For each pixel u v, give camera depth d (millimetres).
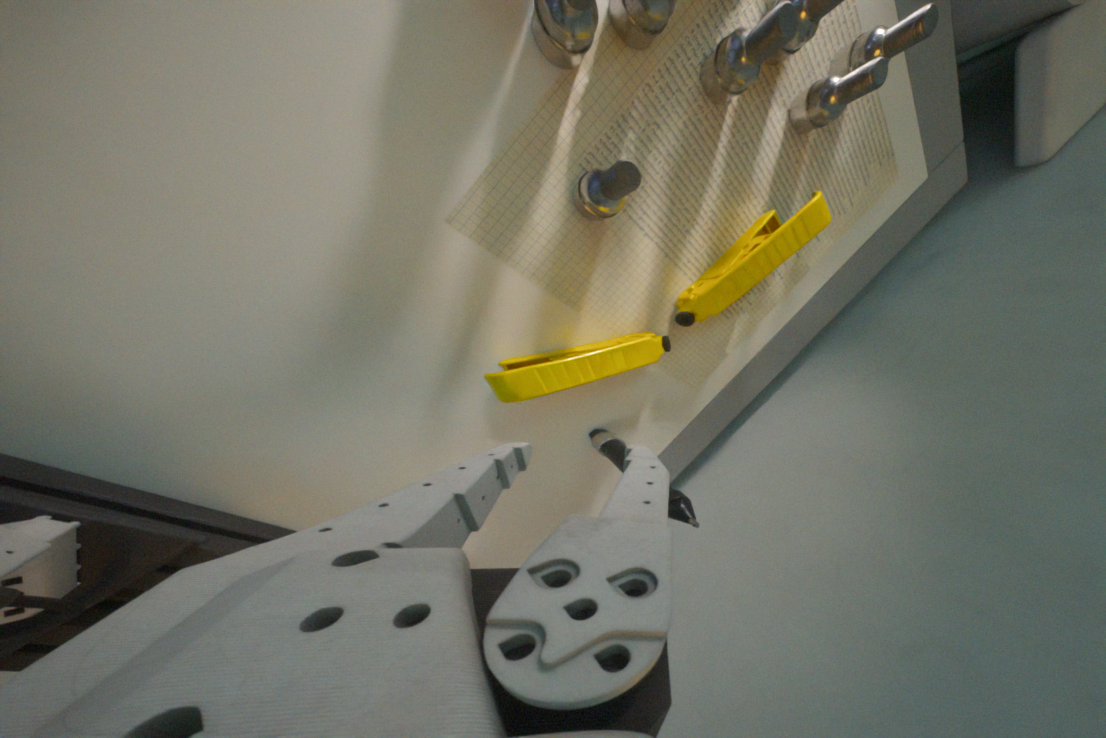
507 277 204
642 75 182
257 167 144
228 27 124
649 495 82
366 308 183
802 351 396
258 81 133
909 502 247
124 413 164
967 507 225
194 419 176
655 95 189
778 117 224
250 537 204
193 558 178
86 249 136
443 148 164
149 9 117
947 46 249
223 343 167
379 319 188
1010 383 247
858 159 266
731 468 371
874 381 317
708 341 295
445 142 164
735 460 373
